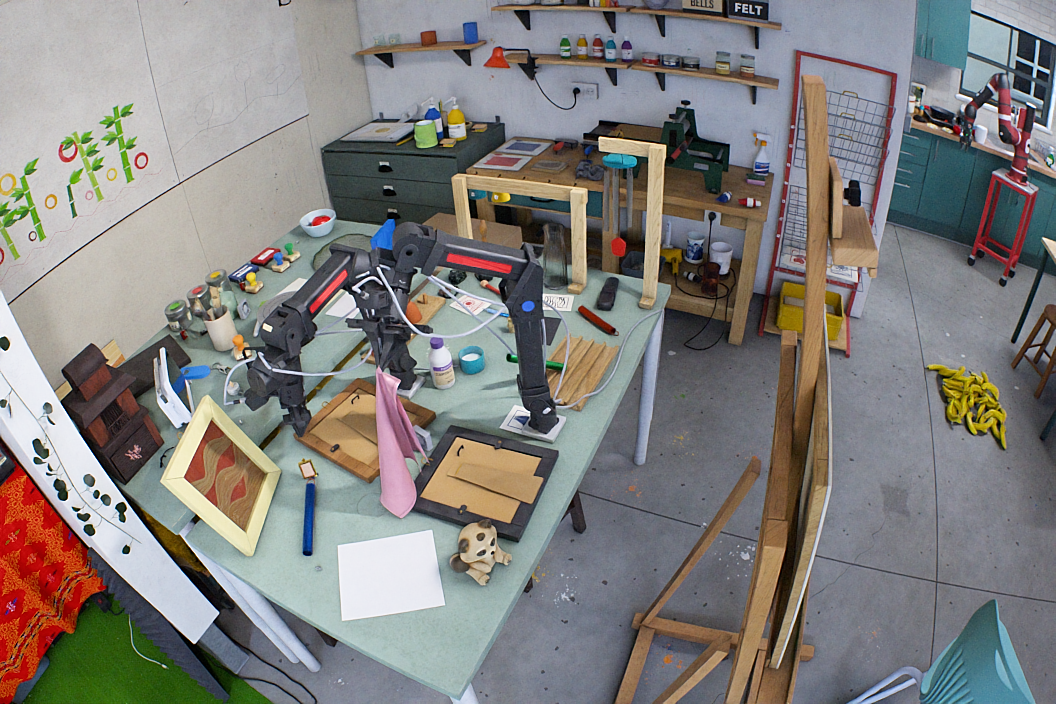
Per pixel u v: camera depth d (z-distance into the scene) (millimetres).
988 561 1695
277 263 2034
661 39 2611
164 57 2134
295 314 1101
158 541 1438
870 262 533
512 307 1166
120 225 2230
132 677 1619
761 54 2423
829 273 2617
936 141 3298
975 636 925
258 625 1542
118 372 1241
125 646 1721
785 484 685
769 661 832
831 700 1459
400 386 1529
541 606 1899
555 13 2755
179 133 2378
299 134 3137
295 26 2810
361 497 1287
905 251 3592
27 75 1519
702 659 881
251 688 1648
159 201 2402
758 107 2605
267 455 1401
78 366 1132
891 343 2812
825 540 1956
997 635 826
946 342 2776
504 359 1632
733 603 1820
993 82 2678
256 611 1421
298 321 1113
